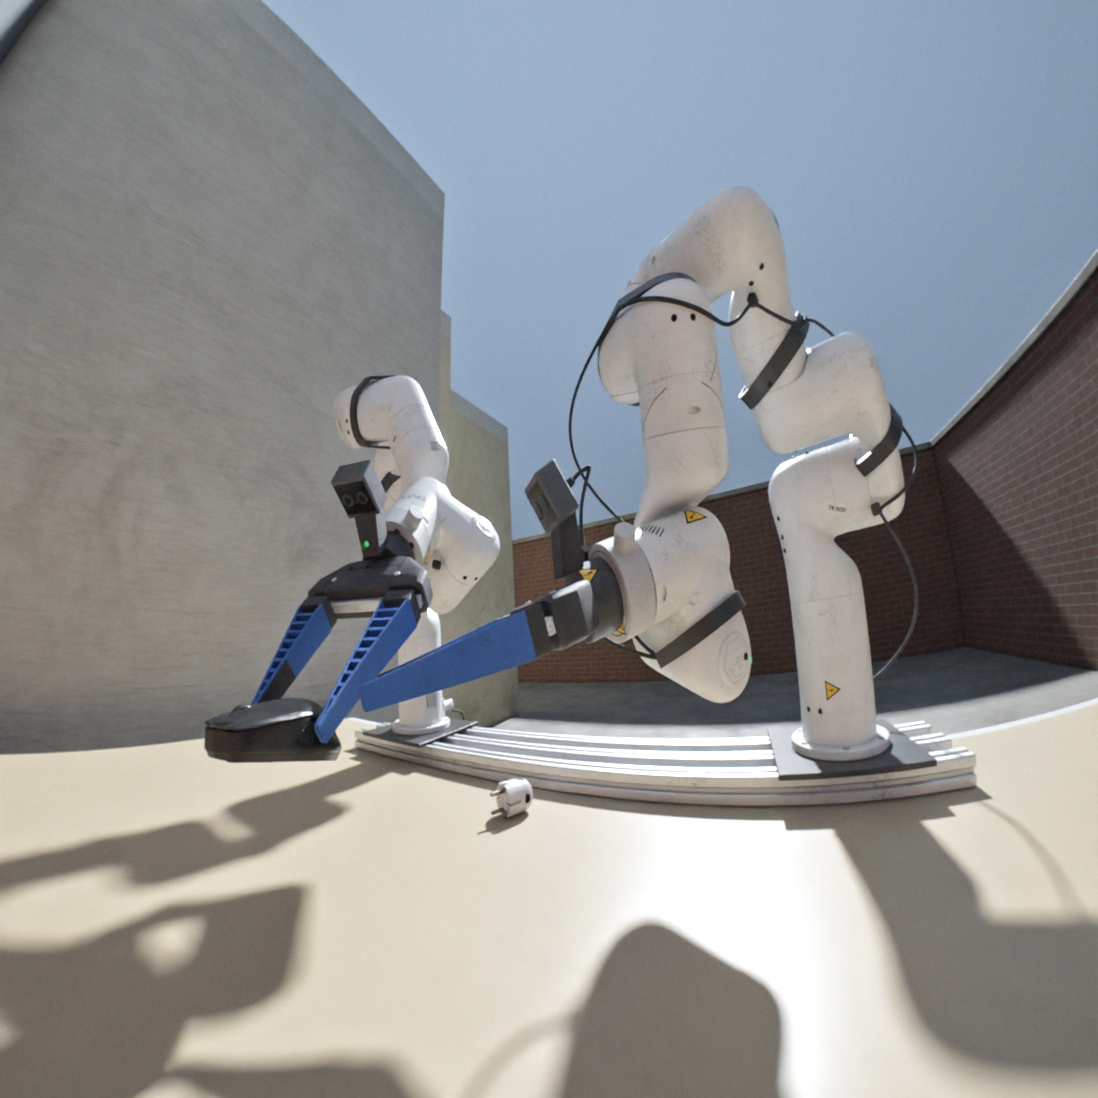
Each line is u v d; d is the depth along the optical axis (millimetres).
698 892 276
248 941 222
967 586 3626
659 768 475
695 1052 147
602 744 614
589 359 420
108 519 768
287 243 1327
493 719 4311
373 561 402
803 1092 108
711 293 388
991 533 3039
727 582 336
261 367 1209
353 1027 171
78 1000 117
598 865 339
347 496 369
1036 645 2313
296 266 1359
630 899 284
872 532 4611
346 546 1440
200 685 924
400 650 763
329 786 550
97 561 734
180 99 935
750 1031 149
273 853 349
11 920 136
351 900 292
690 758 491
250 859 330
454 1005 194
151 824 350
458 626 4038
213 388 1057
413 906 290
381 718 1458
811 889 241
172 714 844
